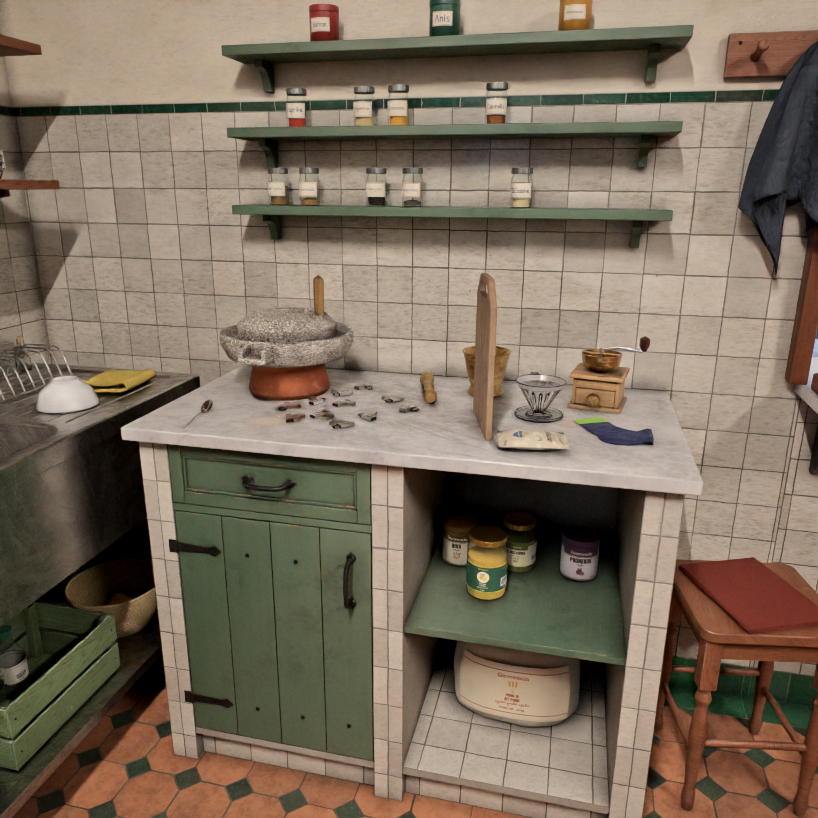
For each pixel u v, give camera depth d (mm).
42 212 2136
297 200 1939
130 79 1956
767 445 1829
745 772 1777
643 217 1623
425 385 1798
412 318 1957
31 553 1413
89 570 2072
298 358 1658
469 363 1758
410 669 1662
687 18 1606
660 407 1707
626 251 1776
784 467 1835
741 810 1668
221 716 1747
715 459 1871
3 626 1663
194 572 1639
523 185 1689
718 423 1843
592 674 1980
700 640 1557
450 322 1935
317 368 1776
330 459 1441
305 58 1775
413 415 1635
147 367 2205
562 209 1660
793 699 2012
